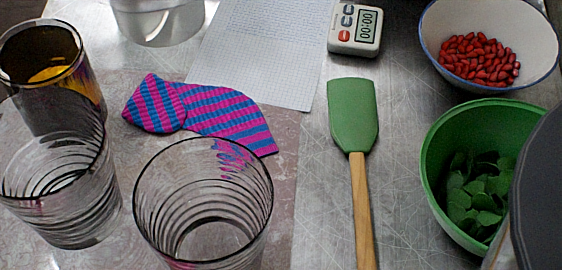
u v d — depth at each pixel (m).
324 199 0.605
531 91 0.687
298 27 0.738
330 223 0.590
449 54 0.705
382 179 0.619
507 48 0.706
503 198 0.606
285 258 0.568
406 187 0.614
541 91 0.687
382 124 0.658
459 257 0.572
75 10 0.751
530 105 0.582
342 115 0.651
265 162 0.627
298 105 0.669
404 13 0.755
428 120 0.662
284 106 0.668
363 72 0.700
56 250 0.570
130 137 0.643
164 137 0.644
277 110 0.666
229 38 0.727
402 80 0.694
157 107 0.651
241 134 0.642
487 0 0.708
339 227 0.588
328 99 0.669
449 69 0.692
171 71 0.697
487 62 0.695
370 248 0.560
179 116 0.648
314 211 0.598
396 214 0.597
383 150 0.639
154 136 0.644
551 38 0.666
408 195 0.609
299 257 0.570
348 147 0.626
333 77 0.695
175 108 0.651
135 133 0.646
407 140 0.647
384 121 0.660
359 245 0.562
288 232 0.583
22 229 0.581
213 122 0.650
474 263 0.569
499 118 0.596
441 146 0.593
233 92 0.674
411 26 0.742
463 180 0.589
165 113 0.648
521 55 0.698
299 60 0.708
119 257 0.566
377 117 0.654
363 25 0.717
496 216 0.560
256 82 0.687
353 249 0.575
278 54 0.713
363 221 0.577
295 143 0.641
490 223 0.553
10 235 0.578
